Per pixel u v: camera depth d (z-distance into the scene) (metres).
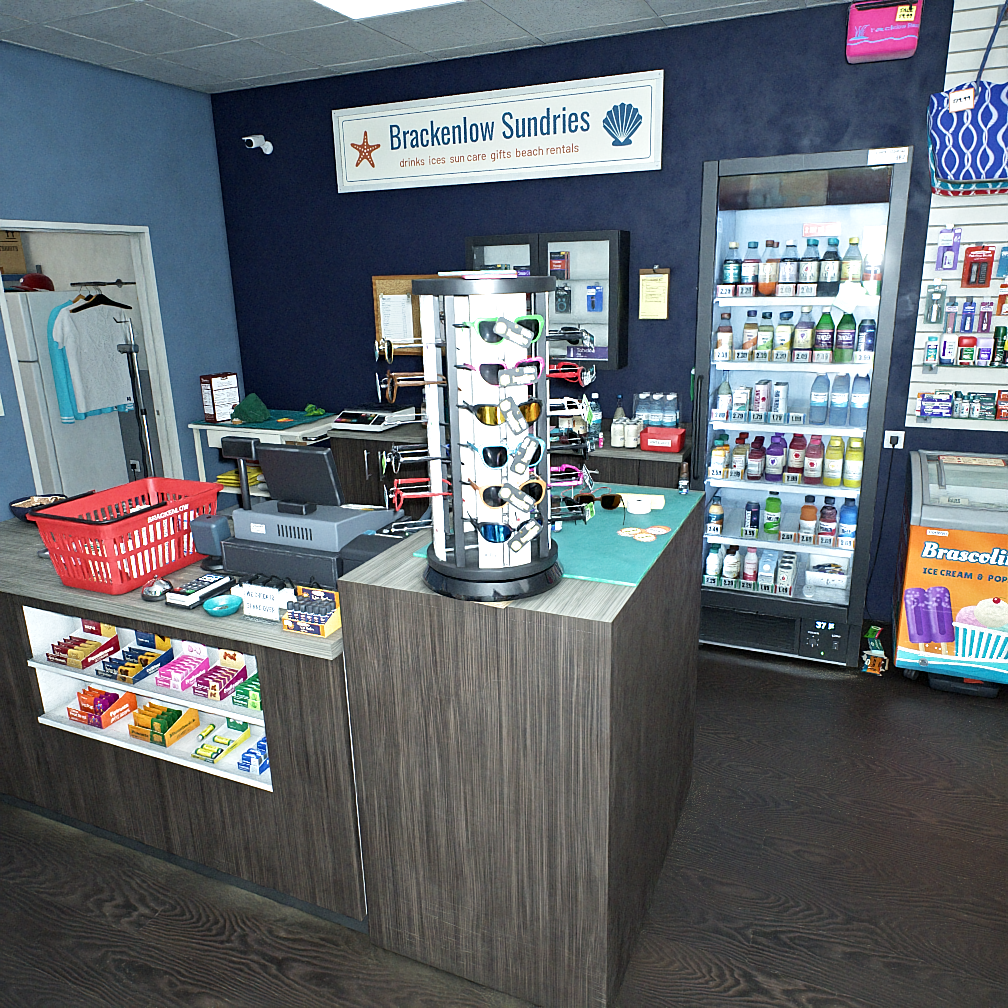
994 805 2.650
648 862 2.196
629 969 2.064
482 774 1.843
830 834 2.534
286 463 2.229
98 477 5.649
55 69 3.918
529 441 1.539
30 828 2.652
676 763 2.470
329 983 2.045
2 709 2.547
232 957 2.130
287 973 2.077
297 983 2.047
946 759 2.900
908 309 3.622
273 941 2.178
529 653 1.703
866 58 2.832
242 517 2.305
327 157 4.616
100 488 5.672
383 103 4.389
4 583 2.330
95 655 2.397
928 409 3.519
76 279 5.682
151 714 2.340
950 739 3.021
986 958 2.071
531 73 4.025
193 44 3.823
